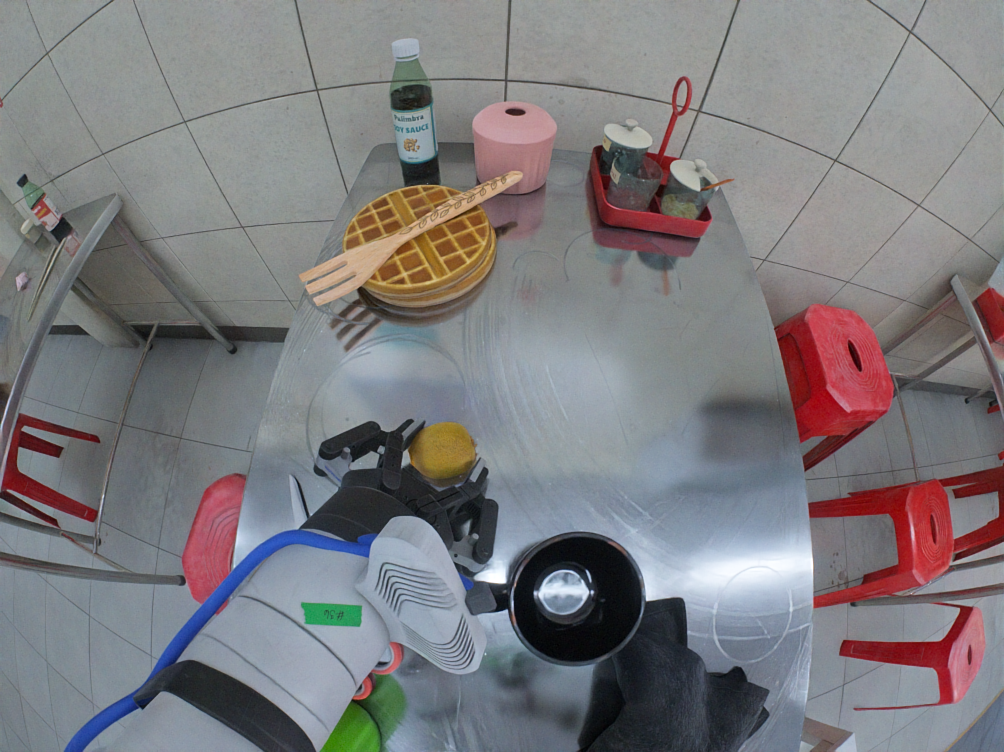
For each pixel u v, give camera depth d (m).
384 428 0.359
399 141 0.467
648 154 0.530
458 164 0.538
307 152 0.580
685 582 0.306
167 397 1.113
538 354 0.401
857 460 1.133
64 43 0.196
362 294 0.425
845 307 0.859
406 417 0.365
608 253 0.469
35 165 0.386
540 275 0.446
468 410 0.371
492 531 0.258
